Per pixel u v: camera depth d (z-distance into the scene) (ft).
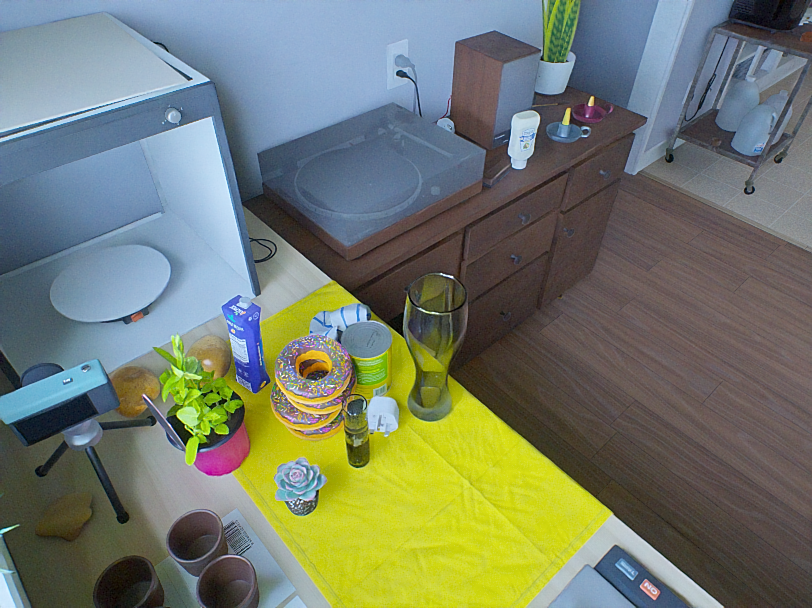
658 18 8.498
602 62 10.464
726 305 7.708
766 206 9.411
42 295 3.449
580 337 7.241
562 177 5.362
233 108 4.233
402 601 2.263
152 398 2.815
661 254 8.465
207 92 2.592
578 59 10.793
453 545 2.425
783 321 7.510
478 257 5.105
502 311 6.040
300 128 4.739
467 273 5.108
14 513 2.493
